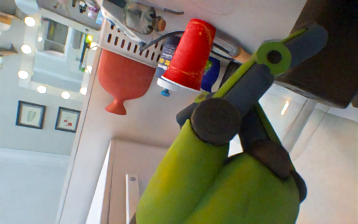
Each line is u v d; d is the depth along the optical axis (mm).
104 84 598
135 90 635
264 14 170
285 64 76
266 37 227
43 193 1612
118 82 600
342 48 109
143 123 780
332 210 313
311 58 110
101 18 1292
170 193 59
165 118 806
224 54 471
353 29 106
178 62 276
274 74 75
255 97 75
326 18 104
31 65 1579
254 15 180
